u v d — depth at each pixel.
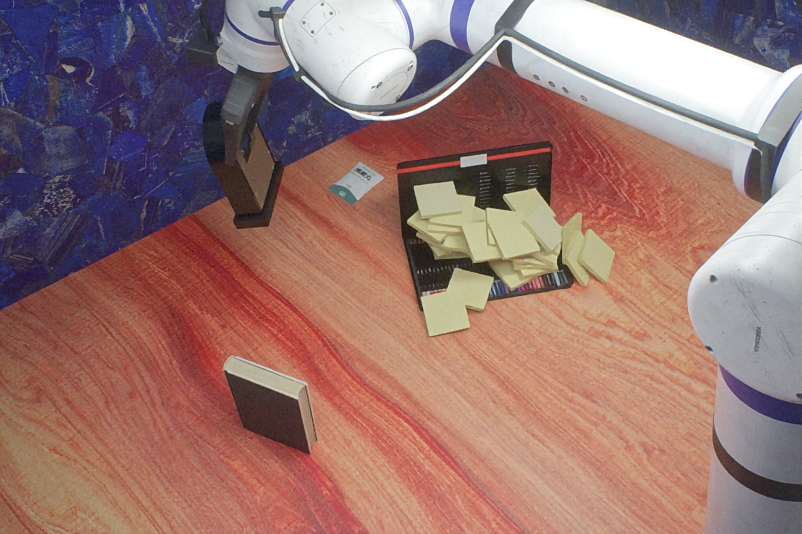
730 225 1.760
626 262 1.711
